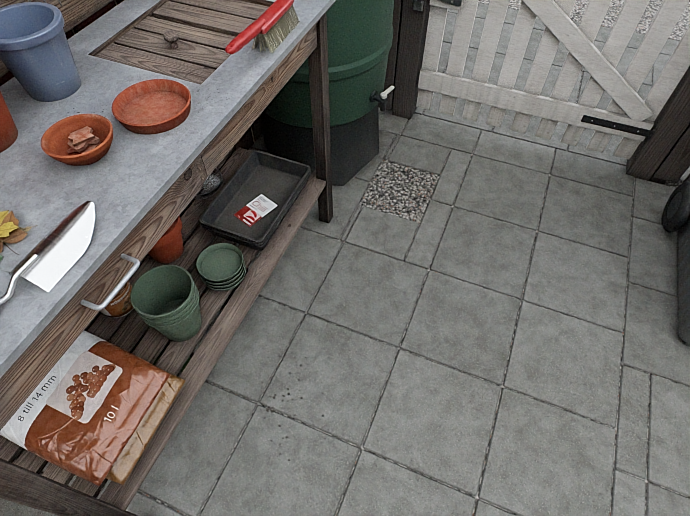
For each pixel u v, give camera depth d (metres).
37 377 0.720
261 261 1.509
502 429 1.432
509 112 2.349
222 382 1.519
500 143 2.211
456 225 1.913
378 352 1.582
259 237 1.533
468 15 1.863
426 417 1.454
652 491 1.332
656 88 1.797
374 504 1.311
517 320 1.660
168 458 1.383
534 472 1.360
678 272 1.741
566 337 1.616
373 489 1.333
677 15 1.598
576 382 1.521
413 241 1.863
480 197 2.005
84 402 1.062
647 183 2.056
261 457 1.385
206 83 0.995
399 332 1.626
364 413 1.461
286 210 1.565
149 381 1.106
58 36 0.888
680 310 1.631
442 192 2.022
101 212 0.779
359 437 1.418
